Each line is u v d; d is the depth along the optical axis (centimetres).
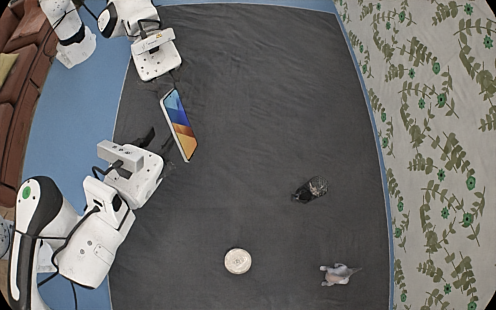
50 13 48.3
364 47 84.5
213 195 69.4
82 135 70.8
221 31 88.9
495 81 29.4
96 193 34.4
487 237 31.5
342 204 72.0
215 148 73.8
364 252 67.7
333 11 101.1
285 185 71.6
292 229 68.4
